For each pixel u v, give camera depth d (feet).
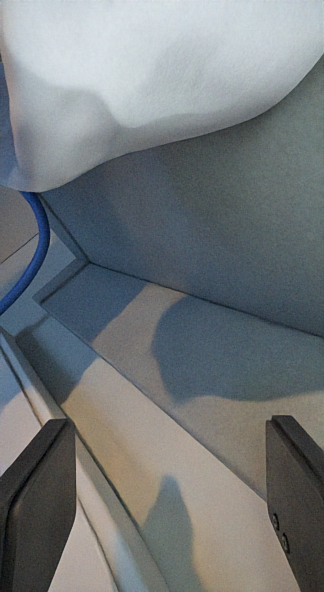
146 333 0.789
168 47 0.173
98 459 0.688
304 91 0.291
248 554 0.454
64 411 0.853
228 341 0.634
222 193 0.455
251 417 0.503
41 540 0.261
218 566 0.463
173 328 0.749
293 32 0.198
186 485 0.555
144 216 0.675
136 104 0.196
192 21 0.170
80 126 0.193
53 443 0.296
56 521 0.291
